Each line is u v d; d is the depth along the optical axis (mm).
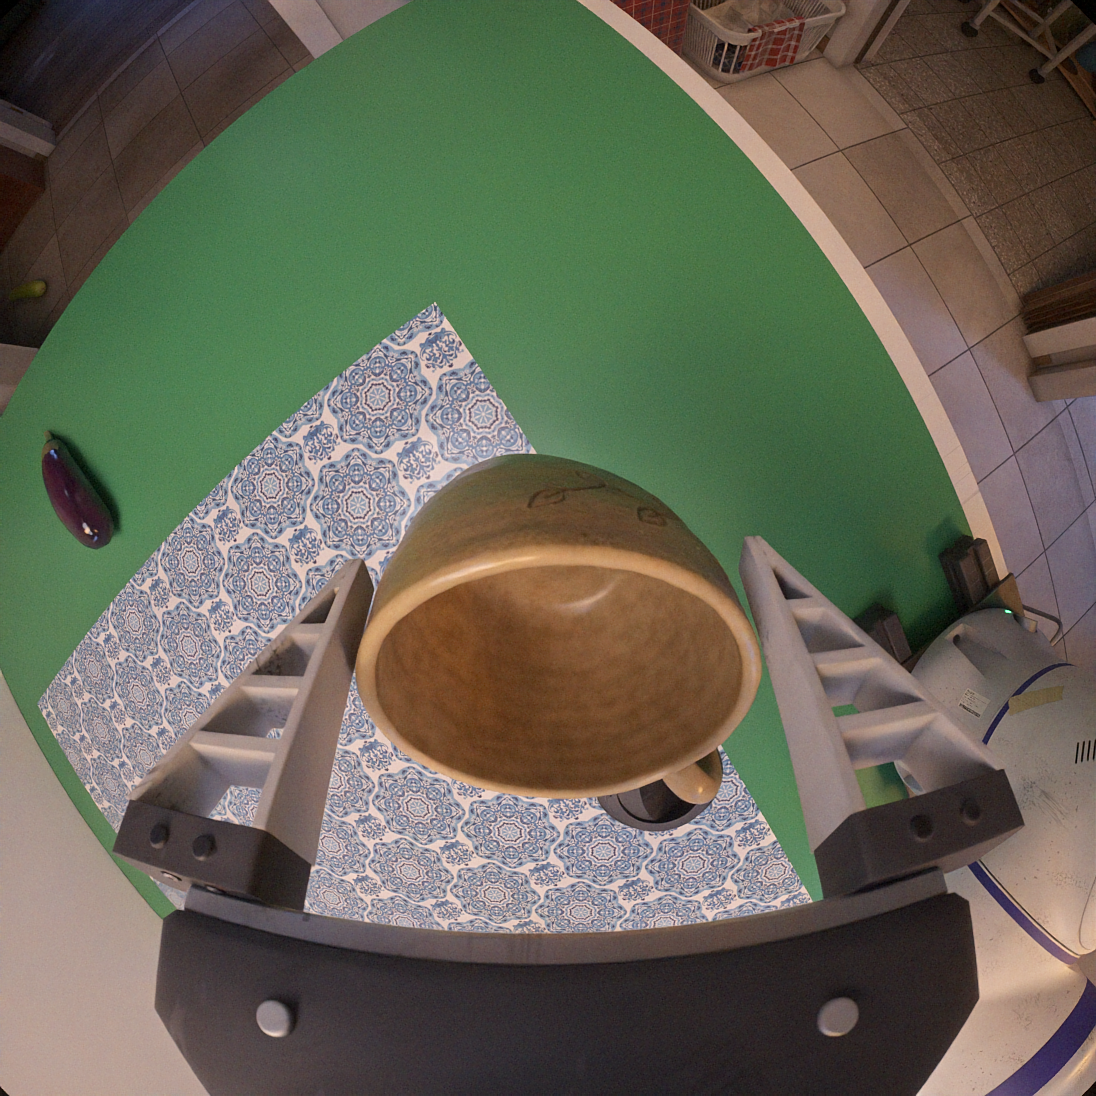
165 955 54
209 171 439
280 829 78
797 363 421
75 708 568
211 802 94
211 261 455
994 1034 145
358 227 438
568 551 96
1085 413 1081
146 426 489
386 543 478
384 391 458
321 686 103
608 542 99
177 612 516
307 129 424
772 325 418
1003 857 216
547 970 56
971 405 1143
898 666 89
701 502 448
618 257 423
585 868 511
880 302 405
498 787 144
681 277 420
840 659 93
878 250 1111
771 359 423
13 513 536
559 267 429
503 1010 51
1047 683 269
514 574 179
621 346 435
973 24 786
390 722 127
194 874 66
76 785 599
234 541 495
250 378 470
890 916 54
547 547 96
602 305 431
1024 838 210
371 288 446
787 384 425
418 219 432
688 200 407
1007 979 166
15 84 1197
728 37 843
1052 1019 124
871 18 740
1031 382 1090
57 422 504
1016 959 168
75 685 560
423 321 446
